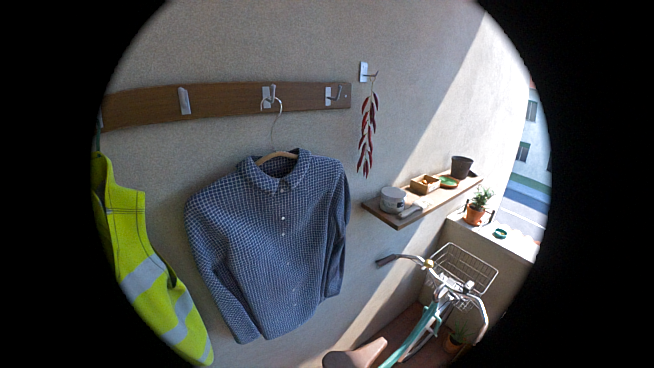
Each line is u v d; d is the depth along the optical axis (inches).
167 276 15.81
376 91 26.78
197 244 17.66
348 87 23.38
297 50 19.54
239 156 20.07
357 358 26.30
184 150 17.18
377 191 34.23
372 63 24.90
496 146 64.55
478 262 50.43
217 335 26.11
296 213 23.22
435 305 37.70
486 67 42.85
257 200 20.27
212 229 18.22
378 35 23.94
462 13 31.77
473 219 52.16
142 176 15.88
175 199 18.02
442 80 34.20
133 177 15.48
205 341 18.75
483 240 48.14
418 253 54.42
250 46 17.20
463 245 53.80
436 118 36.86
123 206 12.28
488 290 48.25
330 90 22.15
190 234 17.19
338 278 31.61
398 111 30.43
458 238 54.88
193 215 17.03
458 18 31.51
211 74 16.36
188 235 17.20
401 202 28.99
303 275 28.00
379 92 27.12
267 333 27.22
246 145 20.08
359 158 27.25
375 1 22.04
